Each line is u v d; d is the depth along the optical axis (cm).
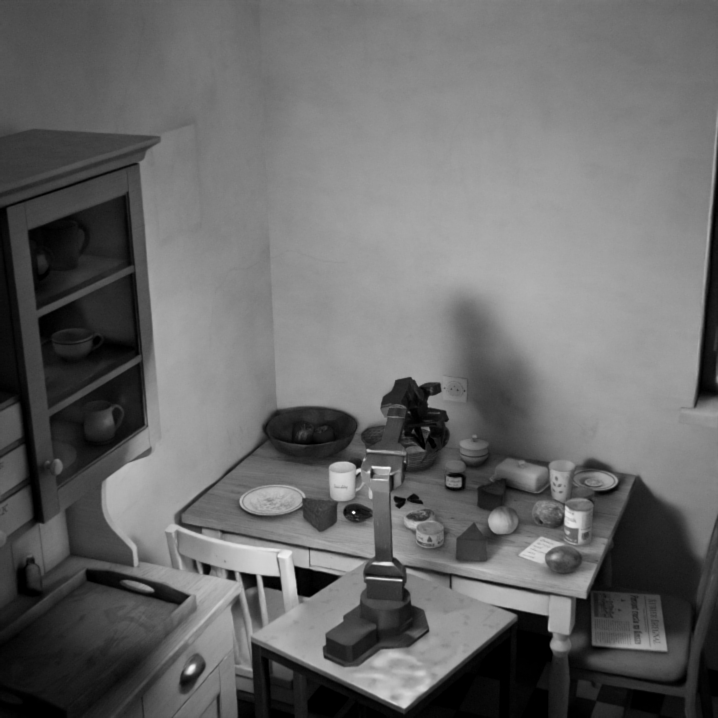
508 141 353.1
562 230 355.7
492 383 380.5
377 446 283.4
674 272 347.2
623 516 378.4
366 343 392.8
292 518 345.6
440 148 361.7
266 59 373.5
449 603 302.5
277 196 387.6
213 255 359.7
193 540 310.9
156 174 324.9
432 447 313.2
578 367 367.8
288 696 323.0
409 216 372.6
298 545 343.5
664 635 335.8
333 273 389.0
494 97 350.4
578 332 364.2
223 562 307.7
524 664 403.2
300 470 375.7
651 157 339.1
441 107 357.4
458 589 328.0
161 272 333.1
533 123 348.6
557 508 338.4
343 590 309.0
